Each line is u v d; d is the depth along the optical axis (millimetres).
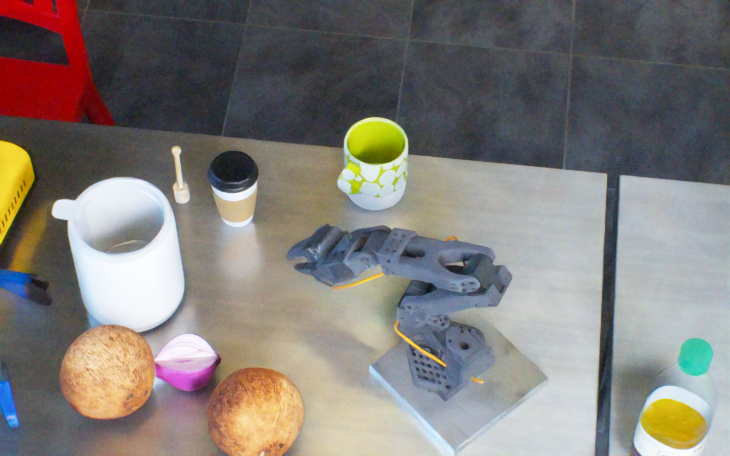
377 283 2251
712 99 3497
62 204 2095
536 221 2314
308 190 2340
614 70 3539
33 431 2113
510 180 2355
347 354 2185
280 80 3510
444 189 2344
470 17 3621
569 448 2110
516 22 3615
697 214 2325
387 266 2024
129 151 2375
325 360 2180
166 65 3529
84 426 2118
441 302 2022
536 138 3429
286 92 3491
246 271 2259
